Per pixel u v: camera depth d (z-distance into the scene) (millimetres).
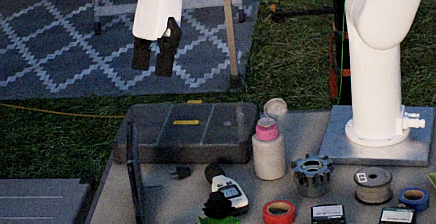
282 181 2123
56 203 2264
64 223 2197
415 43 4226
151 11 1991
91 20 4748
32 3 4984
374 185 2004
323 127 2289
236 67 4034
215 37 4465
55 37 4621
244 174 2159
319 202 2048
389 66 2110
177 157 2209
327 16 4543
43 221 2211
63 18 4797
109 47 4486
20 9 4932
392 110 2156
